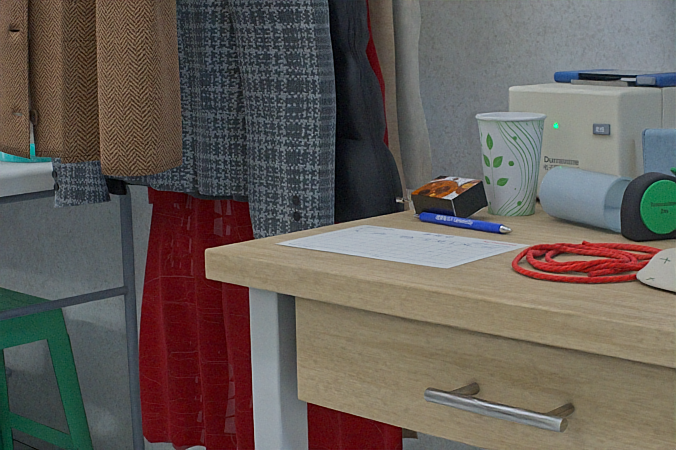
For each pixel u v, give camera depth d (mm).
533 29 1825
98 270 2641
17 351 2917
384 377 1151
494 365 1062
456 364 1091
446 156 1968
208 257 1263
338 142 1591
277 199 1581
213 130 1659
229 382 1961
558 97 1485
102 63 1395
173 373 2015
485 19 1881
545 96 1498
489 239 1289
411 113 1718
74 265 2701
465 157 1943
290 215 1565
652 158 1419
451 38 1930
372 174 1567
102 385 2690
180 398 2015
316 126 1530
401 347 1132
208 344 1955
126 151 1403
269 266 1203
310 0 1513
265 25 1562
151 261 2040
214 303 1946
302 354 1221
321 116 1524
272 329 1257
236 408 1920
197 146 1701
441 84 1955
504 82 1873
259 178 1599
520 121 1402
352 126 1572
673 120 1525
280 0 1536
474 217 1426
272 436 1279
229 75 1636
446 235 1314
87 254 2661
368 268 1156
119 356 2631
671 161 1396
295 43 1532
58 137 1547
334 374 1194
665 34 1677
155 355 2071
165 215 2001
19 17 1540
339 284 1143
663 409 953
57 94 1536
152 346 2071
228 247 1271
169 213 1994
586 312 972
